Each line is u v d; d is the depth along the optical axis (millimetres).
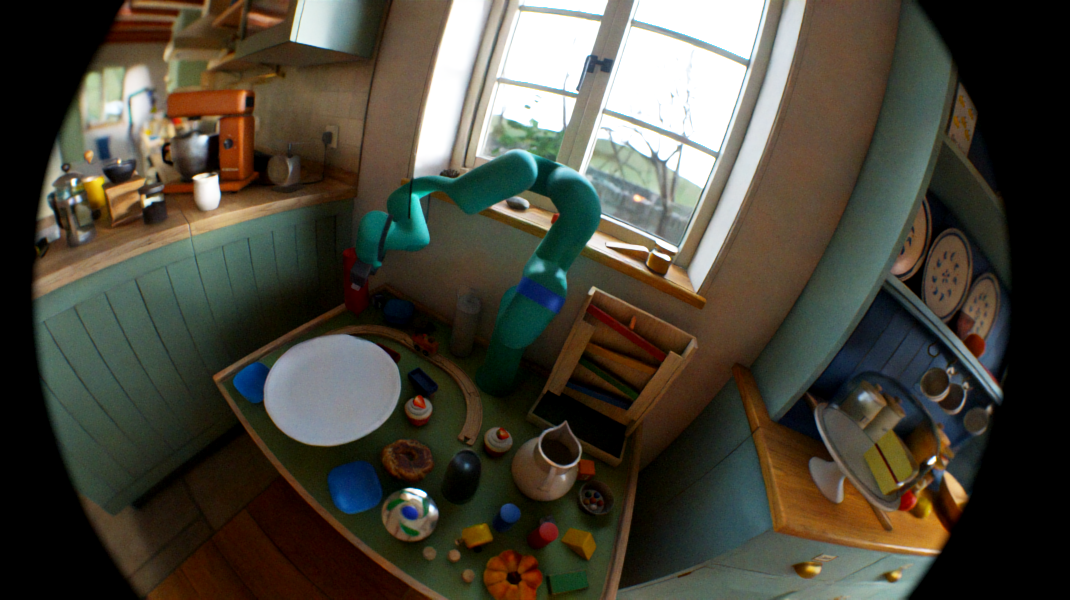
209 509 497
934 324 238
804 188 454
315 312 1007
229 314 638
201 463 600
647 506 729
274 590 417
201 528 430
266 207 638
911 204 221
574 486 591
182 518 408
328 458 475
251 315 722
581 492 575
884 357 438
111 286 267
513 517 434
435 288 975
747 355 644
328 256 974
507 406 759
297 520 646
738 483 433
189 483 515
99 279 234
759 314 598
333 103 844
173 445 466
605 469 648
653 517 658
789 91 390
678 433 816
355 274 609
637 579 515
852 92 310
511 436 678
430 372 783
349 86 791
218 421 646
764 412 491
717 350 676
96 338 237
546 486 444
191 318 512
